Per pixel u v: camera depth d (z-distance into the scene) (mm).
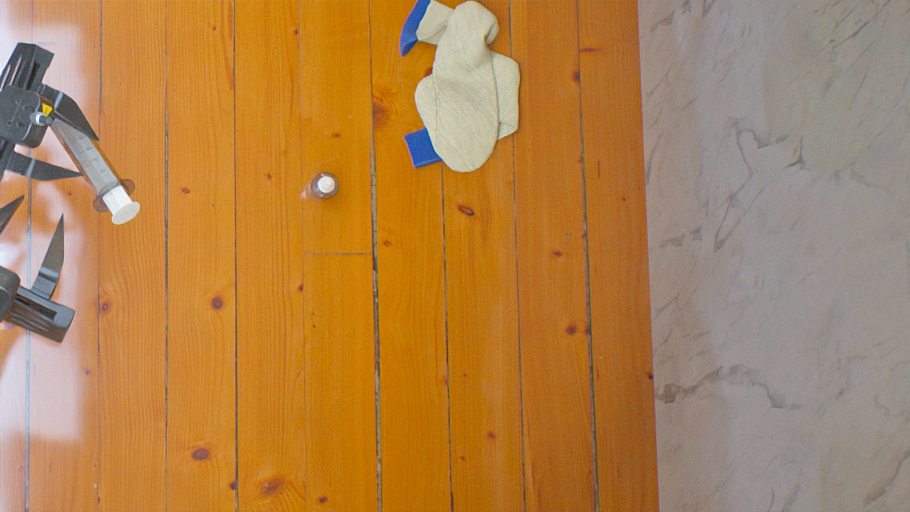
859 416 1388
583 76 1917
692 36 1763
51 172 1546
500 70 1905
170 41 1916
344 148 1900
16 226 1881
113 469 1842
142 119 1902
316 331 1868
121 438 1847
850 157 1408
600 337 1872
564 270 1883
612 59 1920
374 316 1872
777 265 1549
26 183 1889
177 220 1885
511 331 1871
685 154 1779
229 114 1904
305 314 1871
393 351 1866
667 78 1834
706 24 1725
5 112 1442
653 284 1871
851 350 1403
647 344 1871
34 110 1426
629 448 1854
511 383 1863
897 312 1327
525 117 1908
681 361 1784
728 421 1658
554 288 1879
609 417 1859
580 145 1905
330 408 1856
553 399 1861
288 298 1873
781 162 1543
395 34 1921
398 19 1924
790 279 1521
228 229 1884
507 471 1848
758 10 1597
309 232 1885
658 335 1853
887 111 1346
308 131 1902
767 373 1568
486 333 1871
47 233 1880
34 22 1917
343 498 1841
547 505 1843
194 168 1894
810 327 1480
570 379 1864
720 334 1680
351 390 1859
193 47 1915
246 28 1919
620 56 1921
